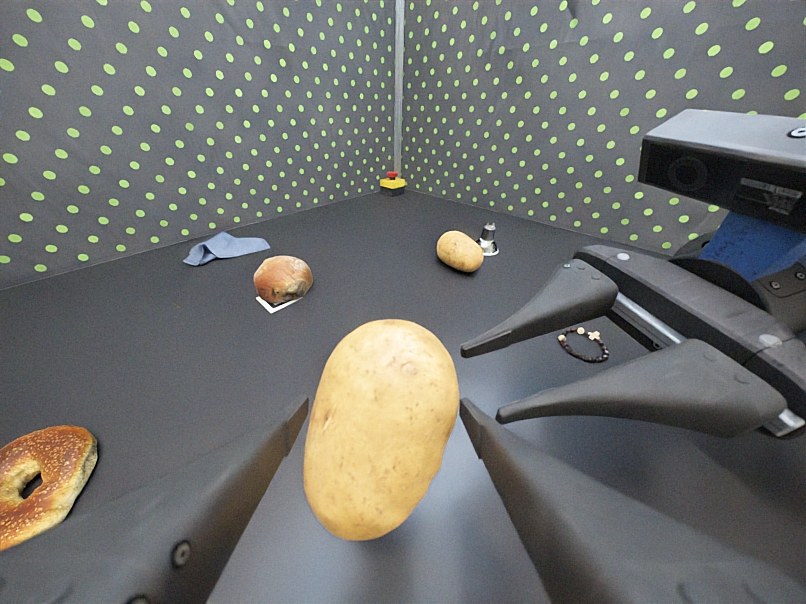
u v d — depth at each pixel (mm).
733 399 100
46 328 405
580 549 52
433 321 423
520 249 637
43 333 396
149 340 385
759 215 113
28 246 494
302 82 710
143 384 324
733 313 119
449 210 872
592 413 122
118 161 533
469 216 825
